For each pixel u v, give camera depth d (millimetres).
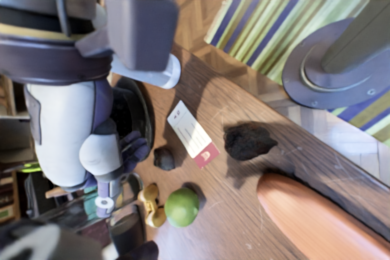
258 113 165
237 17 1009
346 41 448
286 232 116
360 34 390
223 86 190
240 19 997
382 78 608
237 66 1039
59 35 61
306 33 784
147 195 274
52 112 77
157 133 287
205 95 209
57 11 57
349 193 124
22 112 1124
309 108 804
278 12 857
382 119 644
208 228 224
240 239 191
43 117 78
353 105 695
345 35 449
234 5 1016
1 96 1024
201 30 1207
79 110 82
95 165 102
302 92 779
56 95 74
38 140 85
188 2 1269
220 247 212
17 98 1195
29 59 57
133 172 361
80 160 97
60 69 65
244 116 176
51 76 67
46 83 70
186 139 238
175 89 246
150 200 274
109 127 104
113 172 116
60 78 69
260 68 941
